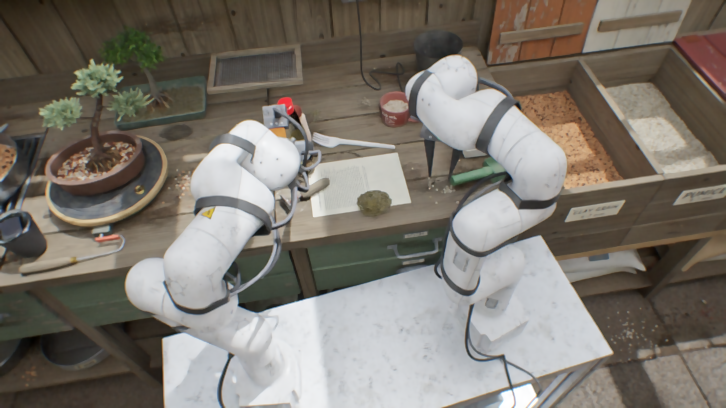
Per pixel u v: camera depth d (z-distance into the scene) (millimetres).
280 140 778
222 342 857
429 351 1100
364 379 1068
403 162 1244
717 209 1426
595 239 1453
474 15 1493
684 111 1566
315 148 1287
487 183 1191
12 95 1413
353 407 1033
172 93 1423
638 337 1813
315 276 1292
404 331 1132
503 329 1047
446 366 1078
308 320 1158
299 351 1113
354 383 1064
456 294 879
